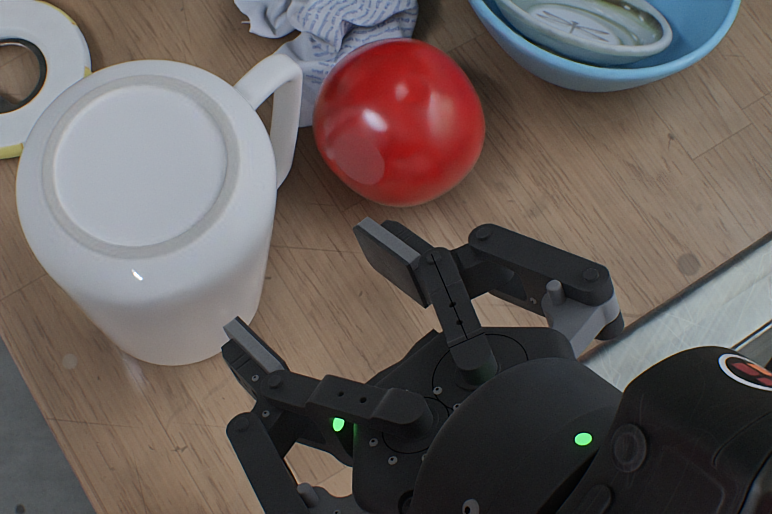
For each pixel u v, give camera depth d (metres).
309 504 0.401
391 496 0.387
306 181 0.645
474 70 0.670
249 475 0.411
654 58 0.659
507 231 0.451
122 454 0.592
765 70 0.676
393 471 0.393
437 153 0.595
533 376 0.369
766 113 0.667
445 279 0.444
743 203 0.647
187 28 0.675
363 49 0.611
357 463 0.402
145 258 0.492
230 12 0.679
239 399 0.603
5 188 0.639
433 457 0.366
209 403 0.602
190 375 0.607
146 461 0.591
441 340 0.426
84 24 0.675
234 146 0.509
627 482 0.318
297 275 0.626
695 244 0.638
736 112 0.666
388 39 0.616
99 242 0.493
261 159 0.514
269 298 0.622
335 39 0.641
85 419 0.597
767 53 0.680
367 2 0.647
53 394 0.601
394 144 0.590
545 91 0.667
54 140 0.509
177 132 0.513
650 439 0.315
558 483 0.336
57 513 1.482
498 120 0.660
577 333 0.417
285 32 0.666
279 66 0.548
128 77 0.520
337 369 0.610
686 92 0.670
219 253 0.499
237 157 0.508
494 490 0.347
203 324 0.546
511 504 0.342
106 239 0.496
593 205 0.644
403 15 0.656
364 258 0.631
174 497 0.585
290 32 0.676
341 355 0.612
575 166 0.652
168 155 0.509
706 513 0.298
